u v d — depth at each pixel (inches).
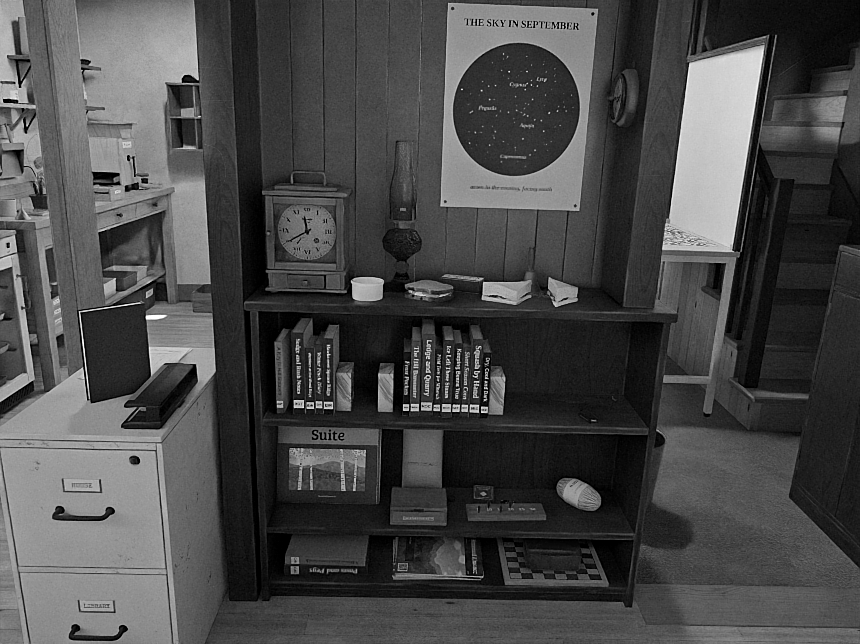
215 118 66.98
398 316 83.63
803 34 198.11
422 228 82.31
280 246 75.01
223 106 66.67
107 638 65.12
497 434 88.30
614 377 86.36
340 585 82.52
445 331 79.19
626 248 73.49
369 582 82.72
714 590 87.58
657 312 73.02
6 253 128.50
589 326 84.41
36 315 137.91
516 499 87.88
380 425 76.71
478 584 83.05
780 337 146.31
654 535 99.38
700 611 83.62
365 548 85.24
